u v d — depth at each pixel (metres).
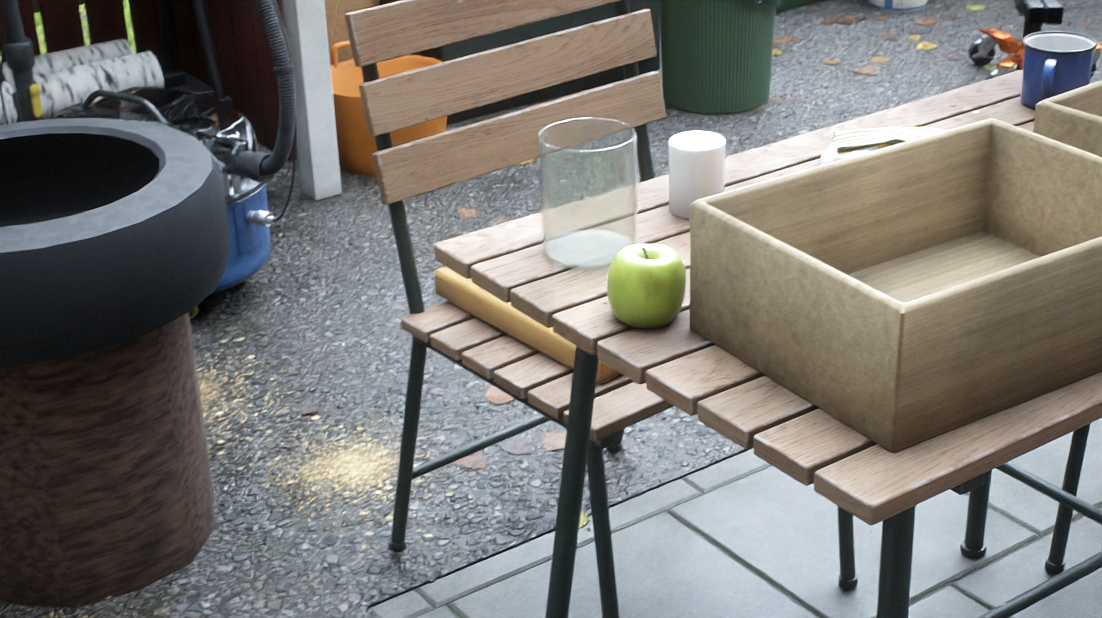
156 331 2.357
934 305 1.308
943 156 1.648
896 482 1.308
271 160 3.121
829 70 4.592
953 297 1.317
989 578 2.427
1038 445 1.383
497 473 2.733
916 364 1.322
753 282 1.452
